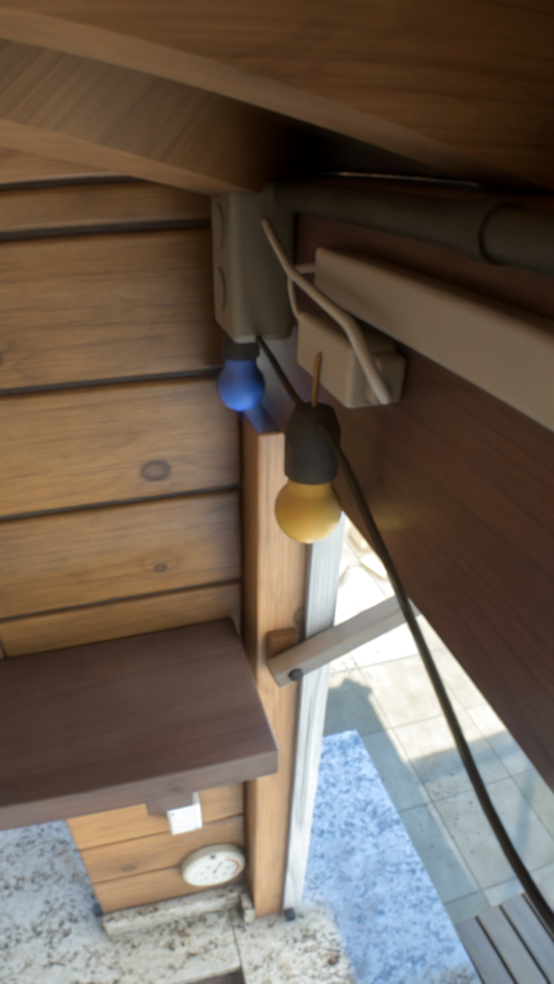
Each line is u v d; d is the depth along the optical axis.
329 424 0.326
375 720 2.718
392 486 0.314
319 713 0.726
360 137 0.207
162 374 0.521
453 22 0.155
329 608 0.629
